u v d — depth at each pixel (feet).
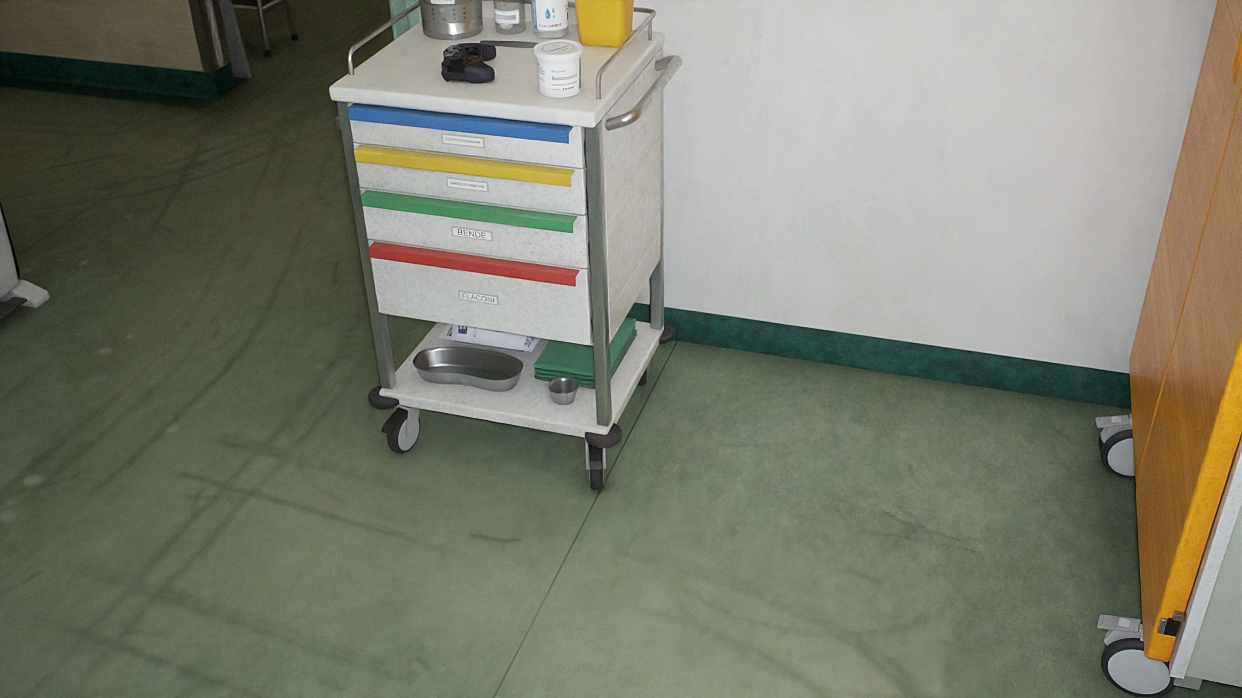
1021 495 8.527
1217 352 5.766
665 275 9.969
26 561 8.179
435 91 7.421
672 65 7.900
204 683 7.251
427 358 9.031
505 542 8.235
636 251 8.398
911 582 7.832
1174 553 6.044
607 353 8.085
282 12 18.129
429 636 7.529
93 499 8.711
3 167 13.616
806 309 9.732
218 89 15.199
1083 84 8.163
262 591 7.891
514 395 8.738
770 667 7.260
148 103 15.154
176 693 7.191
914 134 8.701
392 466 8.955
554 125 7.214
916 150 8.759
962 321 9.366
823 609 7.649
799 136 8.976
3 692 7.226
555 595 7.803
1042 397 9.504
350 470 8.926
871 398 9.542
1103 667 7.002
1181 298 6.972
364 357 10.193
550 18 8.109
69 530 8.435
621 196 7.855
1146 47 7.919
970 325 9.363
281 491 8.740
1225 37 6.860
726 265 9.743
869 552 8.075
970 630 7.473
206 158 13.703
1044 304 9.084
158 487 8.809
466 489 8.714
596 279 7.766
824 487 8.646
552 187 7.467
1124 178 8.410
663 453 9.014
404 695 7.141
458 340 9.240
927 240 9.100
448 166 7.515
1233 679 6.252
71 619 7.717
